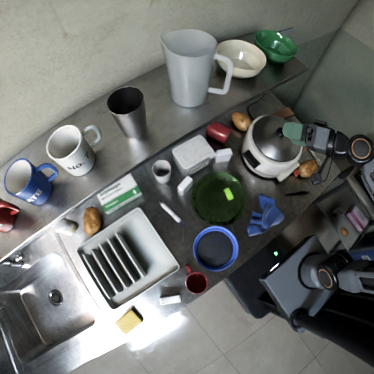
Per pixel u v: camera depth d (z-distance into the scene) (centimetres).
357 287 50.9
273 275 81.4
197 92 57.1
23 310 94.6
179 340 156.9
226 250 91.5
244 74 53.9
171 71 59.7
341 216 156.2
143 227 94.8
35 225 46.3
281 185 100.6
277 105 115.2
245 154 91.3
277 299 78.5
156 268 89.5
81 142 42.3
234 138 108.2
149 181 101.6
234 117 105.8
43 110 48.3
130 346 154.8
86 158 46.2
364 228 152.3
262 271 149.9
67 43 37.7
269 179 101.5
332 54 114.0
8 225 44.1
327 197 145.9
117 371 147.0
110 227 92.8
